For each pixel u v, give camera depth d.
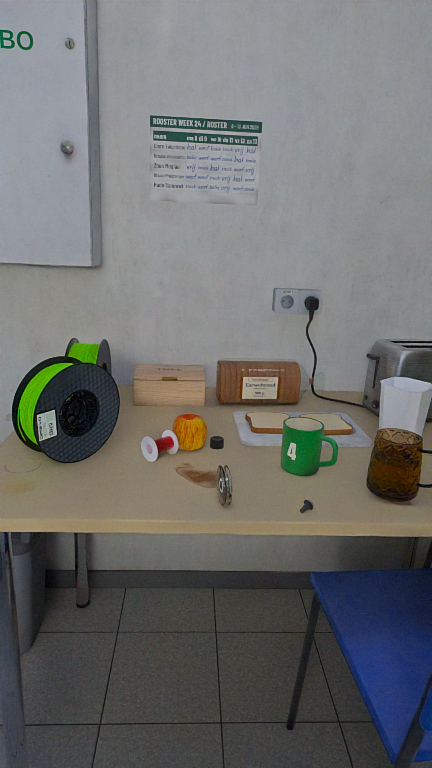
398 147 1.375
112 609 1.628
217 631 1.559
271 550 1.716
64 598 1.667
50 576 1.697
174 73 1.300
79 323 1.469
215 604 1.670
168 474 0.962
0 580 0.883
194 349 1.507
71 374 0.941
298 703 1.218
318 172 1.383
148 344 1.496
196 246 1.423
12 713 0.966
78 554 1.572
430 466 1.050
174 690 1.351
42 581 1.516
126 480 0.931
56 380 0.917
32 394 0.930
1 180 1.214
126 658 1.444
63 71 1.156
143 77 1.300
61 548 1.676
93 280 1.437
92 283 1.439
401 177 1.397
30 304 1.447
